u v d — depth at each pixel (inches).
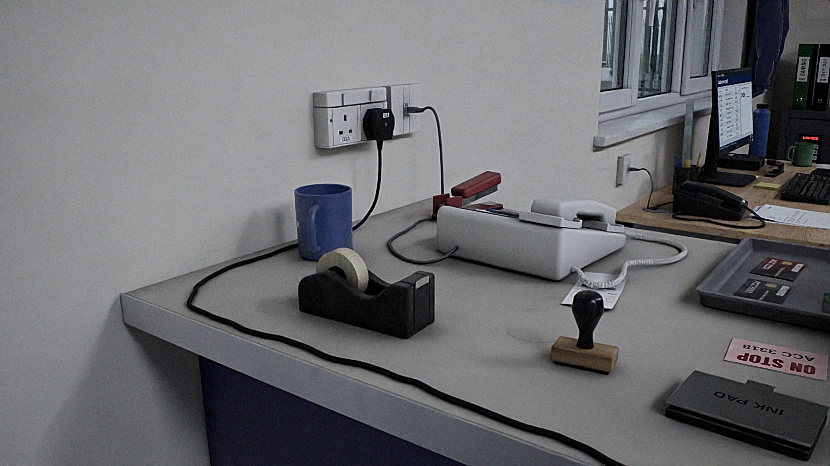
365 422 24.98
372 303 28.78
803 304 30.97
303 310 31.12
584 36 72.49
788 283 33.69
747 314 30.15
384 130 44.74
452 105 54.75
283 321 30.27
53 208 30.62
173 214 35.79
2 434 30.24
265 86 39.33
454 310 31.32
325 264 30.71
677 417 21.88
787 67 160.96
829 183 96.97
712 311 30.78
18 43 28.24
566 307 31.50
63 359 32.10
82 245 32.02
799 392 23.50
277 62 39.75
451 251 37.76
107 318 33.65
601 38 76.14
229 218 38.79
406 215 48.40
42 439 31.82
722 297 30.37
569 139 73.42
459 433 22.36
